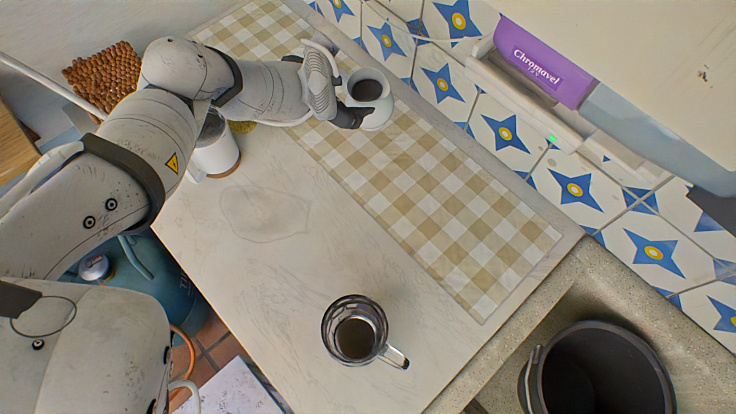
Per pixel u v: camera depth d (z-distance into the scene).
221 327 1.531
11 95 0.820
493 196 0.814
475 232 0.782
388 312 0.720
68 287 0.192
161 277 1.160
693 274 0.650
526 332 0.709
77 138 0.988
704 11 0.208
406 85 0.928
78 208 0.252
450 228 0.785
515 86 0.547
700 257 0.620
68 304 0.180
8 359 0.157
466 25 0.683
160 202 0.302
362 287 0.738
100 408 0.162
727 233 0.562
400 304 0.726
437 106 0.889
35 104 0.865
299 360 0.686
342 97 0.911
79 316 0.176
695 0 0.208
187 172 0.748
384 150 0.855
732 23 0.202
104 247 1.173
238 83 0.440
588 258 0.764
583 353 0.840
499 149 0.823
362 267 0.753
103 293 0.193
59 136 0.952
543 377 0.870
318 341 0.699
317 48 0.498
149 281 1.138
